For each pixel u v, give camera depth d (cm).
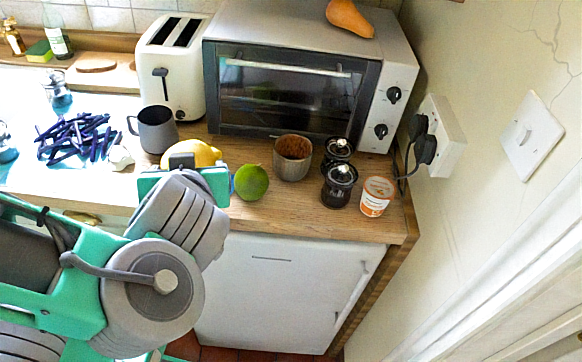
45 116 82.0
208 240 28.4
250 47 65.0
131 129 75.8
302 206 72.4
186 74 75.6
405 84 69.9
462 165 57.1
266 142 84.7
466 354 51.9
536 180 38.7
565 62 35.2
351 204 74.3
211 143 82.2
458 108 60.2
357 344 107.6
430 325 58.0
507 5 46.5
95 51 106.7
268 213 70.1
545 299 36.5
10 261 19.2
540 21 39.5
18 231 20.5
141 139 73.2
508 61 45.9
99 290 20.7
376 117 76.3
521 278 38.5
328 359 135.8
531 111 39.6
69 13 100.4
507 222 43.5
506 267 41.0
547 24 38.2
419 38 81.9
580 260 31.0
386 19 83.0
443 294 58.3
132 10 100.2
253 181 66.7
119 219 78.4
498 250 41.8
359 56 67.1
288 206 71.9
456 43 62.3
